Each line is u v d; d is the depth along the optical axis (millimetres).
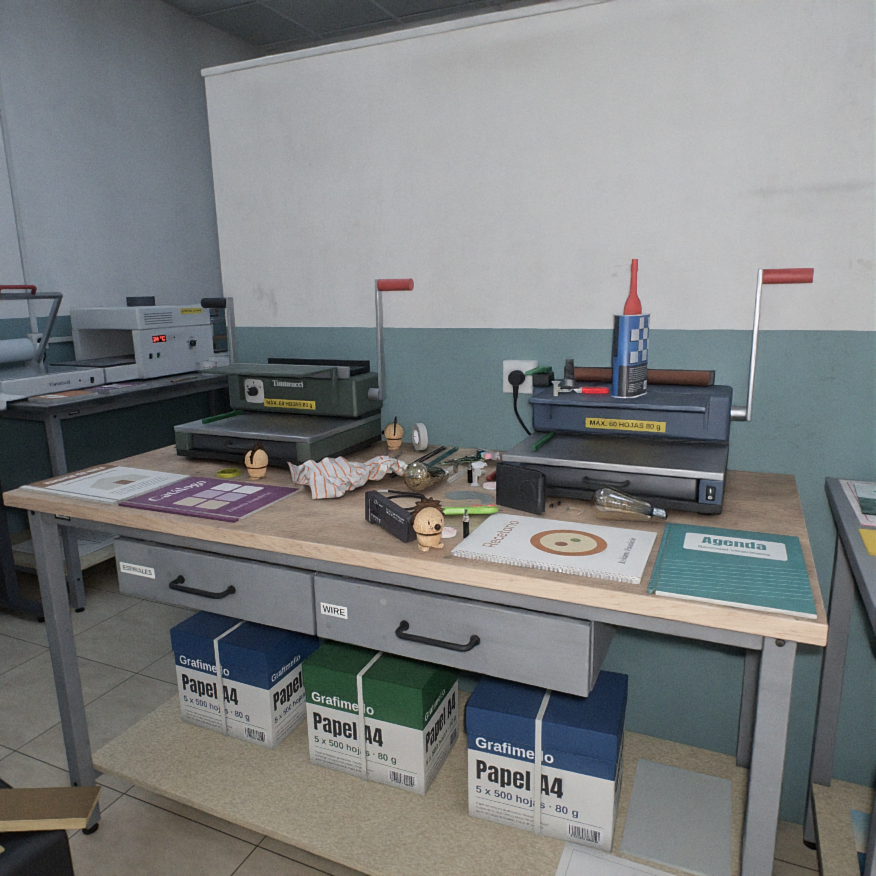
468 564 1061
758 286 1375
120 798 1822
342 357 1953
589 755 1360
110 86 3709
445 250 1758
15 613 2896
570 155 1583
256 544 1220
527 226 1658
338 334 1943
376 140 1773
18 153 3276
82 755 1658
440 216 1744
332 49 1765
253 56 4719
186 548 1477
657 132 1498
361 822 1489
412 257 1800
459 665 1120
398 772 1575
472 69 1634
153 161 4008
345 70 1768
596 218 1588
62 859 1214
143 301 3552
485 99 1636
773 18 1369
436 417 1869
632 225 1559
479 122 1654
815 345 1458
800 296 1450
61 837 1210
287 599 1246
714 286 1515
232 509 1336
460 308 1774
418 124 1718
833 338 1441
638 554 1072
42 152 3385
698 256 1516
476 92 1642
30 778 1904
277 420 1792
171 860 1619
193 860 1618
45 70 3369
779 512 1272
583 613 1024
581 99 1548
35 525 1522
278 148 1898
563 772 1393
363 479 1460
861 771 1600
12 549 3127
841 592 1470
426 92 1692
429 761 1575
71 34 3480
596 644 1059
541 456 1359
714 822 1460
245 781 1621
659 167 1511
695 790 1553
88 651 2576
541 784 1417
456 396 1831
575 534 1163
